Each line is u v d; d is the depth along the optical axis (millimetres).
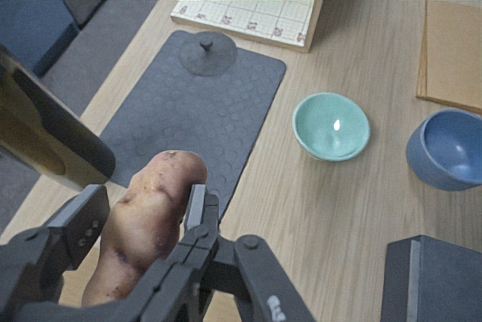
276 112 432
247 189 379
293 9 513
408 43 494
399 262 306
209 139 406
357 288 328
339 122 403
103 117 427
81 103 1504
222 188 374
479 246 348
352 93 447
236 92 442
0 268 75
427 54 459
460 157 379
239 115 423
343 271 335
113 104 438
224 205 364
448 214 365
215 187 375
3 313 63
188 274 75
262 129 419
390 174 388
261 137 413
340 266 338
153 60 470
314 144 398
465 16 497
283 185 381
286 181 384
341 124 401
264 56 474
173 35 495
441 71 444
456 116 358
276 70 461
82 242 112
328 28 509
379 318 315
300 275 333
